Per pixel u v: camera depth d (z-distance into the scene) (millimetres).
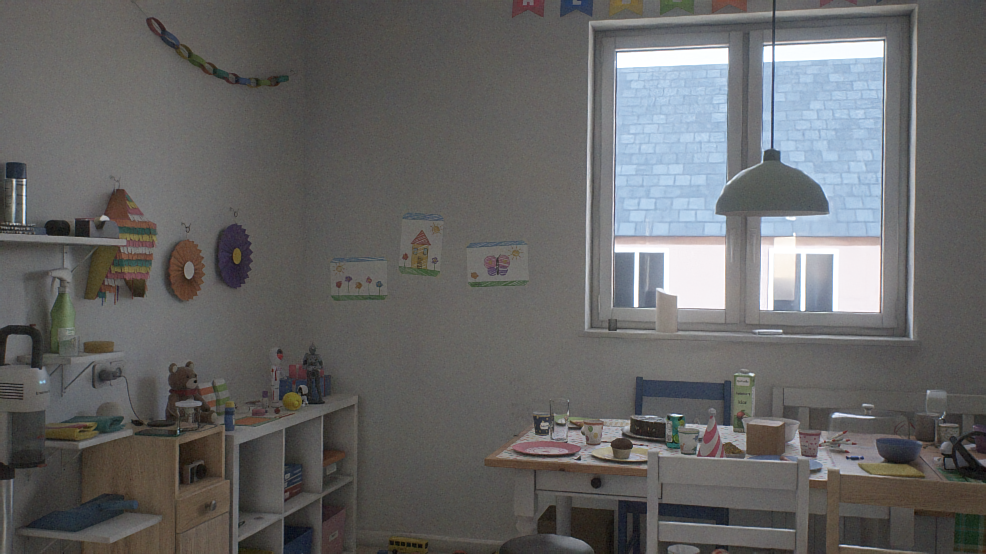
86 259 3145
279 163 4446
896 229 4158
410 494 4559
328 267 4662
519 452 3137
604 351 4325
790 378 4123
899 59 4153
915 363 3998
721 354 4195
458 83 4495
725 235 4374
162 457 3037
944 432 3374
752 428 3137
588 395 4343
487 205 4461
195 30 3751
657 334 4225
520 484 3077
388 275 4585
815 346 4097
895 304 4159
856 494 2315
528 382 4413
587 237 4380
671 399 4250
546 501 4393
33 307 2912
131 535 3066
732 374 4184
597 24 4393
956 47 3956
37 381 2621
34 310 2916
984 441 3211
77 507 2867
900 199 4174
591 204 4484
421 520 4545
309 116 4686
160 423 3260
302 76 4666
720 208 3207
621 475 3005
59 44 3007
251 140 4190
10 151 2812
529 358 4412
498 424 4449
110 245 3014
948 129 3964
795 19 4264
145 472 3053
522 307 4420
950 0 3961
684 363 4236
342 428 4385
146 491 3052
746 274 4317
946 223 3967
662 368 4260
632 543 4049
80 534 2792
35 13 2904
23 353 2874
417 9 4545
